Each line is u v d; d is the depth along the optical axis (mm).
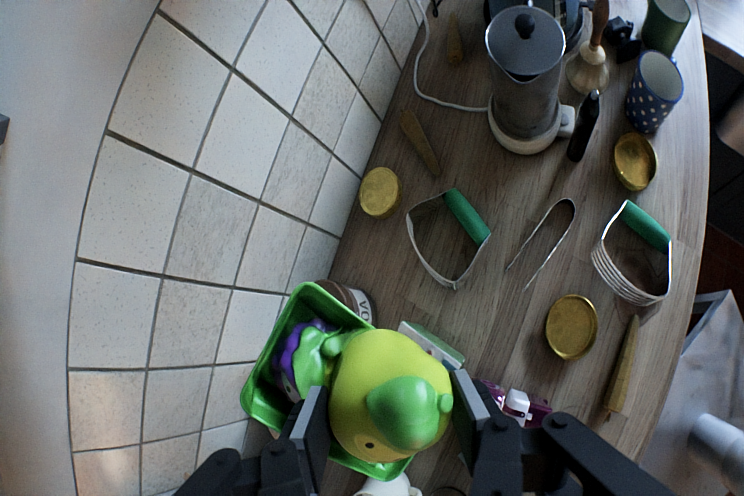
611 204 360
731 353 318
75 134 151
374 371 110
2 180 96
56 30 104
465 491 383
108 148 179
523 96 309
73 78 134
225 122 281
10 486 94
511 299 407
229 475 68
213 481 64
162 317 272
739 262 716
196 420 343
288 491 58
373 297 501
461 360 372
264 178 353
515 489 51
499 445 72
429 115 510
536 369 375
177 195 257
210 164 281
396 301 482
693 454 308
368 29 424
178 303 288
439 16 536
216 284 335
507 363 394
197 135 257
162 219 248
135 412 252
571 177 392
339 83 413
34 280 137
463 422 99
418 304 466
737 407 284
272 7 276
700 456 281
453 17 501
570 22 370
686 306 284
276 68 314
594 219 369
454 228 460
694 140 297
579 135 331
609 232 356
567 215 388
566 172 396
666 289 276
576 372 349
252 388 139
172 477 314
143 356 256
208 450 373
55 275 157
